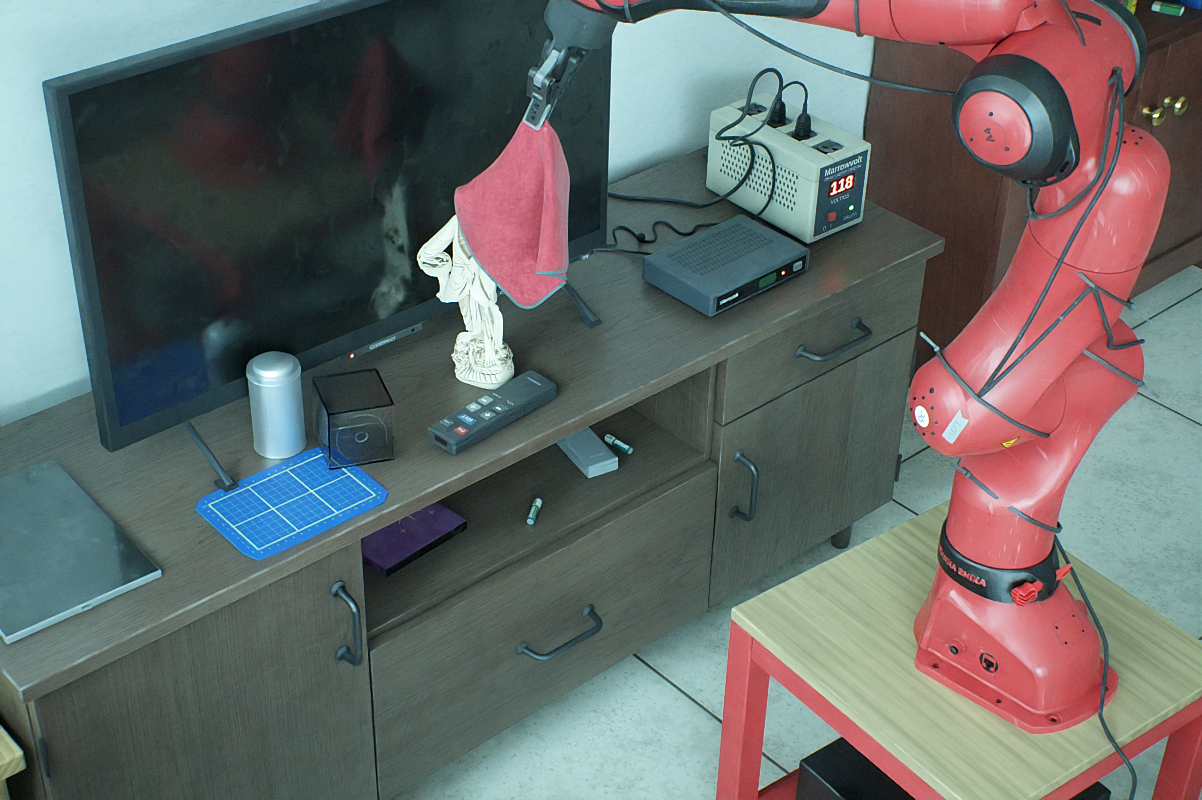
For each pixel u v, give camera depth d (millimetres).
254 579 1918
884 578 2082
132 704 1900
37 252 2119
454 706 2278
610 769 2463
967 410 1731
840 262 2479
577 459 2401
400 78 2047
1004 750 1863
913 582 2077
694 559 2499
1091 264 1636
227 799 2067
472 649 2251
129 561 1915
